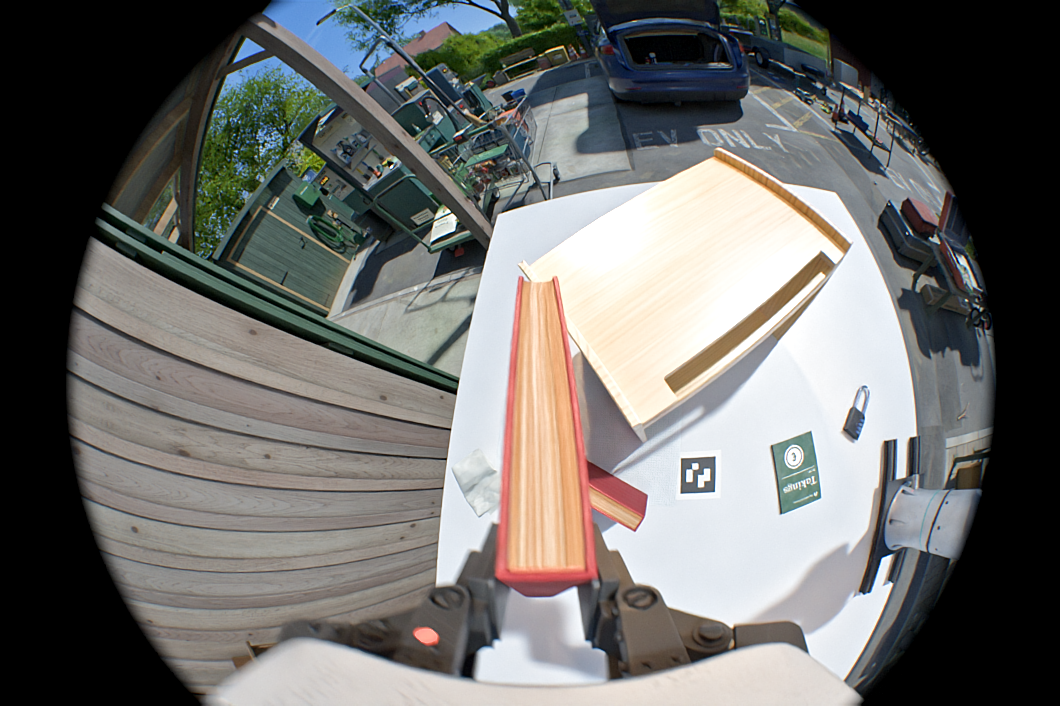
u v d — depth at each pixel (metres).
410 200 2.491
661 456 0.495
